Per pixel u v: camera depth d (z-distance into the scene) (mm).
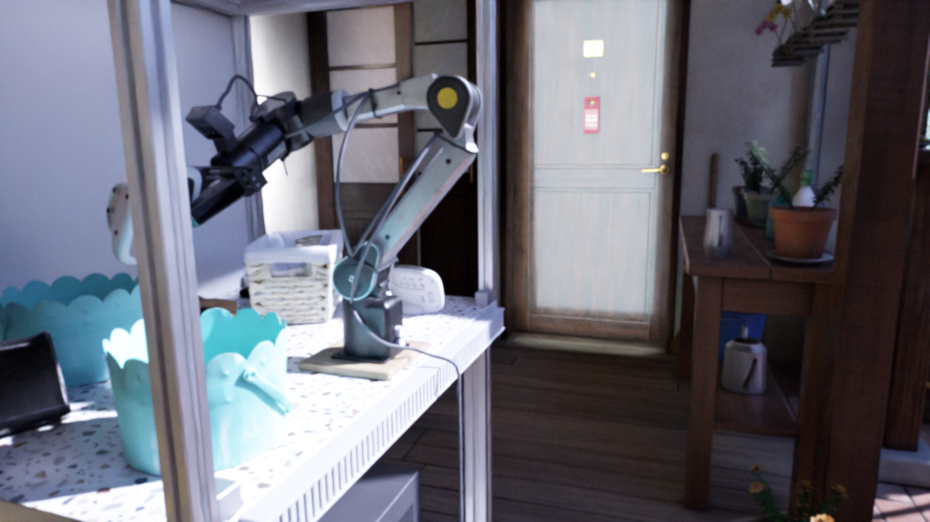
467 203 3501
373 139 2573
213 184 773
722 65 3056
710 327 1831
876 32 1376
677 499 2007
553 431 2490
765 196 2461
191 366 491
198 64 1265
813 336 1750
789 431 1826
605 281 3589
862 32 1439
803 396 1798
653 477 2146
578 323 3681
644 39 3292
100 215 1070
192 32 1246
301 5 1283
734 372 2107
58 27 983
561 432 2481
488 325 1140
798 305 1755
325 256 1094
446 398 2825
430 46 3409
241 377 609
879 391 1506
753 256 1896
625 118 3393
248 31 1359
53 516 553
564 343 3580
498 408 2714
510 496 2035
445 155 833
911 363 2045
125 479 605
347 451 664
